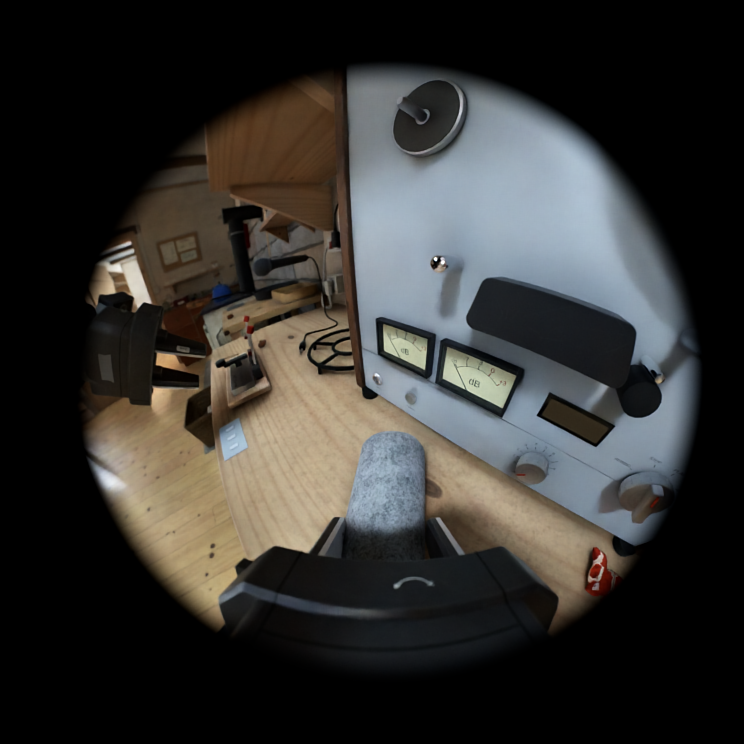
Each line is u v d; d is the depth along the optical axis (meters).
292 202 0.413
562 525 0.109
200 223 1.491
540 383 0.108
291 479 0.175
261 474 0.174
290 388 0.304
